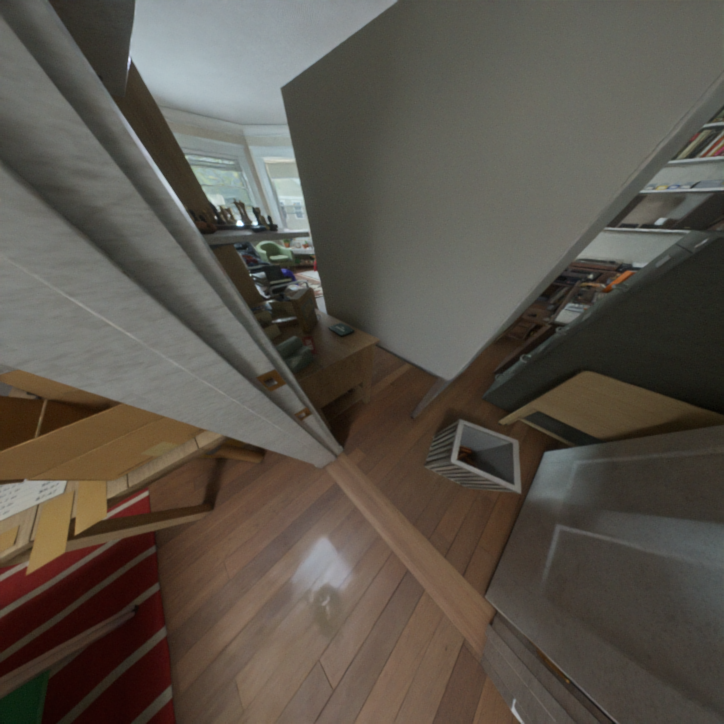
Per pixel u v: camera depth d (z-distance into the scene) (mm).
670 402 697
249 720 528
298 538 823
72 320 118
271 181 3616
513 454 757
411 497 943
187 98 2272
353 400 1221
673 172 1832
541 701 440
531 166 297
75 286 105
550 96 251
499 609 624
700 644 340
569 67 232
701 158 1615
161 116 561
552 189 297
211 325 174
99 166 92
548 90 250
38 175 84
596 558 549
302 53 1614
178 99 2294
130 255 116
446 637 633
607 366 806
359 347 743
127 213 106
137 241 115
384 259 604
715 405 670
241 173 3393
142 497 934
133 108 527
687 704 305
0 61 68
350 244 664
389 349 932
